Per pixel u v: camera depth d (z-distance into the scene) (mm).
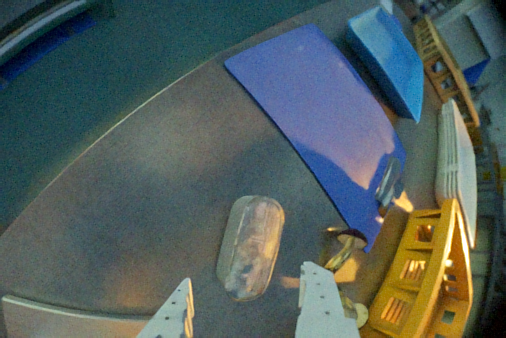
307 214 174
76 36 998
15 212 714
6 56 671
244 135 174
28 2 741
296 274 158
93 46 1015
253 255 124
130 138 148
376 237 191
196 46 1197
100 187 134
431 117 350
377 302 166
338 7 313
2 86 791
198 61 1172
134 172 144
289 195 173
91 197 131
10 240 103
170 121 160
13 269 98
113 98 984
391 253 199
